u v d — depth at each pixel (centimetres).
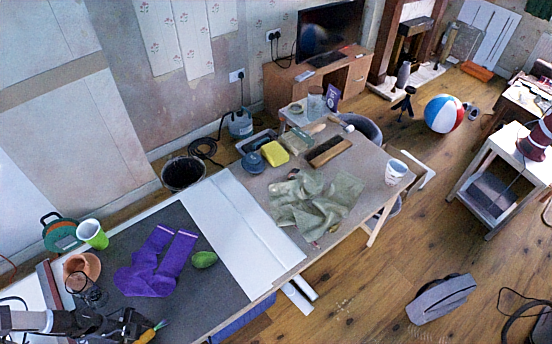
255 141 242.7
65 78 126.5
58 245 164.1
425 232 190.1
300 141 134.3
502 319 149.0
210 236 106.7
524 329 143.9
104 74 139.2
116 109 155.9
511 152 149.3
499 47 315.2
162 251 102.1
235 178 124.7
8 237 155.4
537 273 166.2
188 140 242.1
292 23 231.4
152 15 161.4
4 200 141.2
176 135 233.1
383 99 289.1
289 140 135.1
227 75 226.7
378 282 168.5
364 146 137.8
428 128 261.0
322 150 135.8
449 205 204.4
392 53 291.9
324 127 143.4
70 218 168.9
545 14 252.8
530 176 141.0
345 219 111.7
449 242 184.6
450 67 339.3
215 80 222.7
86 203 181.0
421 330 148.8
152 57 179.0
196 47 194.2
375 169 128.4
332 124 147.9
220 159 233.3
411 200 207.6
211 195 118.8
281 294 164.8
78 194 172.8
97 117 151.2
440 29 373.9
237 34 207.5
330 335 149.4
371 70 290.6
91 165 166.9
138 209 201.8
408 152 239.9
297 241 105.7
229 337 148.8
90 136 155.3
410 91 246.7
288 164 130.0
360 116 245.1
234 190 120.6
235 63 223.8
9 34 100.8
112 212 198.2
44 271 94.9
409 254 179.9
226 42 206.4
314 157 132.8
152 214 112.3
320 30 215.3
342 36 235.0
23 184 143.9
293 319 155.4
